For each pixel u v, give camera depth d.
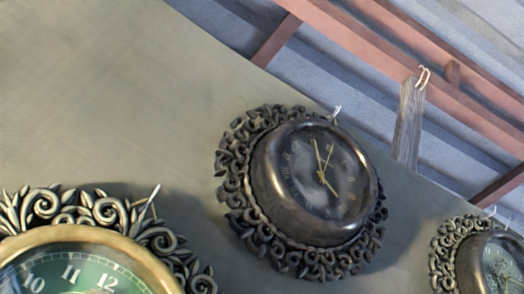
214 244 0.597
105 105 0.590
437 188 1.015
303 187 0.697
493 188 1.983
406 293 0.782
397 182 0.939
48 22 0.585
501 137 1.436
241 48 1.507
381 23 1.389
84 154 0.531
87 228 0.415
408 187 0.953
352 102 1.684
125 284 0.441
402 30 1.410
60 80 0.557
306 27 1.489
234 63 0.815
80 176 0.512
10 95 0.494
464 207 1.041
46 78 0.543
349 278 0.721
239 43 1.496
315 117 0.838
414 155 1.068
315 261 0.668
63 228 0.397
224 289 0.568
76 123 0.544
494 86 1.568
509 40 1.623
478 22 1.585
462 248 0.882
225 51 0.815
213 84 0.755
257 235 0.625
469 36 1.584
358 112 1.713
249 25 1.462
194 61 0.752
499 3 1.511
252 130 0.723
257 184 0.658
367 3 1.347
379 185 0.853
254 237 0.623
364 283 0.735
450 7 1.542
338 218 0.710
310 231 0.660
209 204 0.627
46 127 0.511
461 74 1.526
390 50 1.253
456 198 1.040
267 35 1.490
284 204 0.641
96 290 0.410
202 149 0.670
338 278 0.689
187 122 0.677
